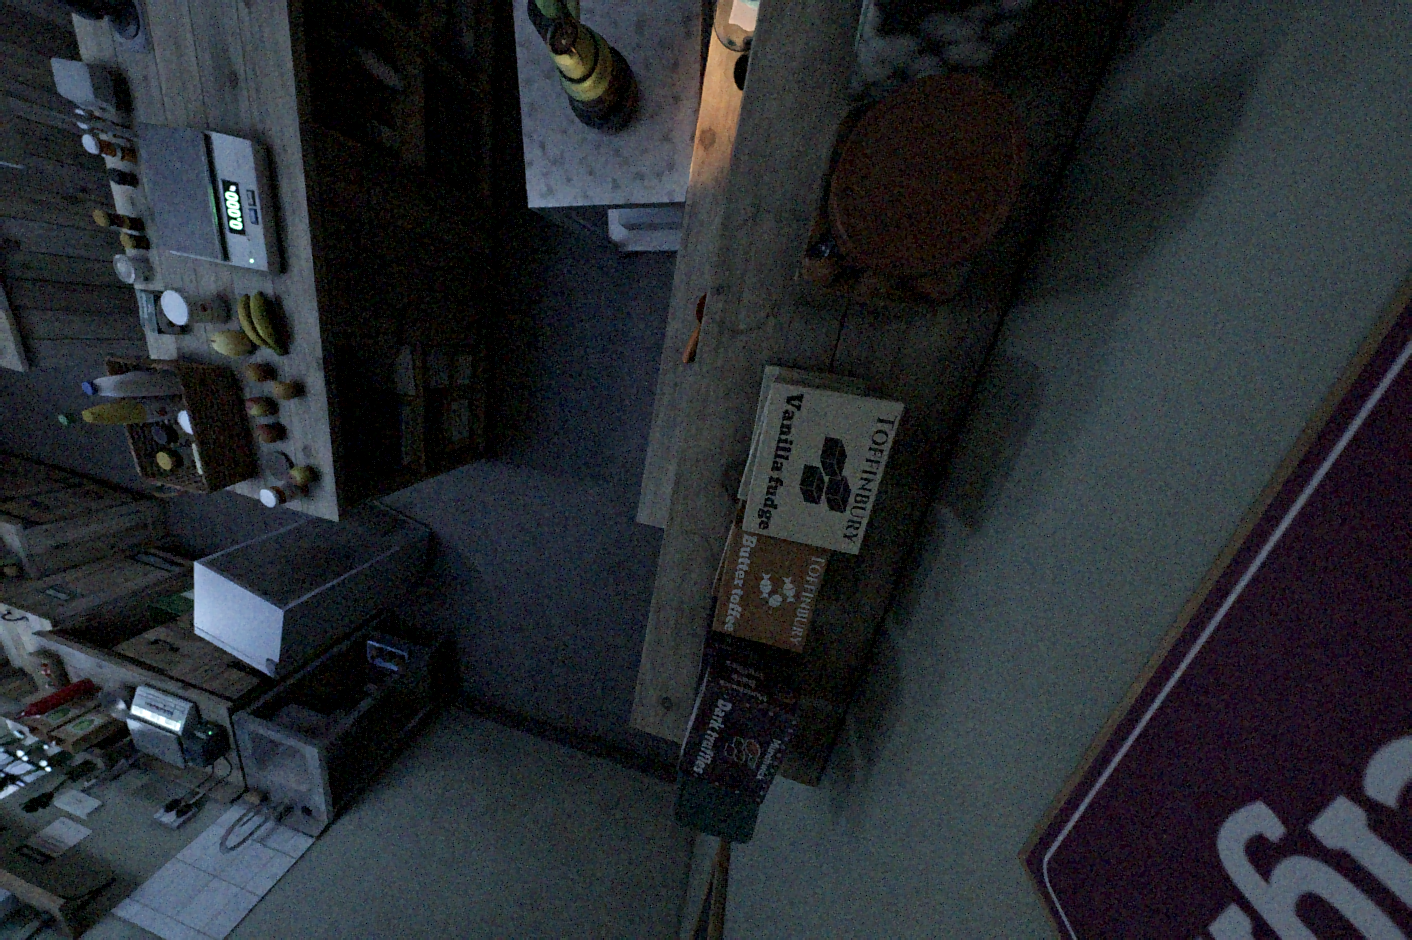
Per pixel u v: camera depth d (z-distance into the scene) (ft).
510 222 6.553
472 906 6.565
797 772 1.973
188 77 3.812
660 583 1.832
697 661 1.911
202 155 3.653
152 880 6.199
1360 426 0.451
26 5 6.127
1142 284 0.826
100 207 7.180
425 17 4.745
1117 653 0.700
